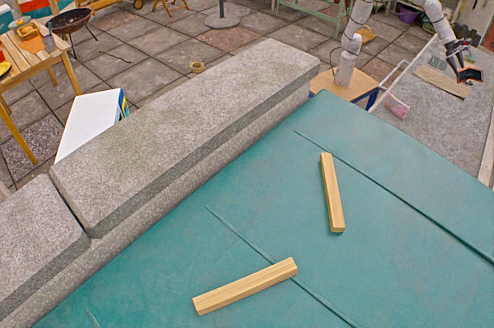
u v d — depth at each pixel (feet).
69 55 10.432
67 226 1.202
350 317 1.218
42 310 1.221
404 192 1.672
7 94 8.835
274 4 12.762
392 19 13.398
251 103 1.781
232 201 1.607
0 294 0.969
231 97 1.808
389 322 1.196
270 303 1.260
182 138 1.570
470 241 1.458
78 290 1.242
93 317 1.163
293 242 1.459
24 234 1.157
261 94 1.834
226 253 1.412
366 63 10.177
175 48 10.452
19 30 6.736
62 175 1.388
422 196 1.656
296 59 2.134
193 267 1.359
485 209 1.601
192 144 1.549
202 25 11.797
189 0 13.972
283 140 1.915
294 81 2.010
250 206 1.589
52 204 1.272
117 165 1.440
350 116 2.096
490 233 1.490
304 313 1.232
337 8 13.753
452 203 1.626
